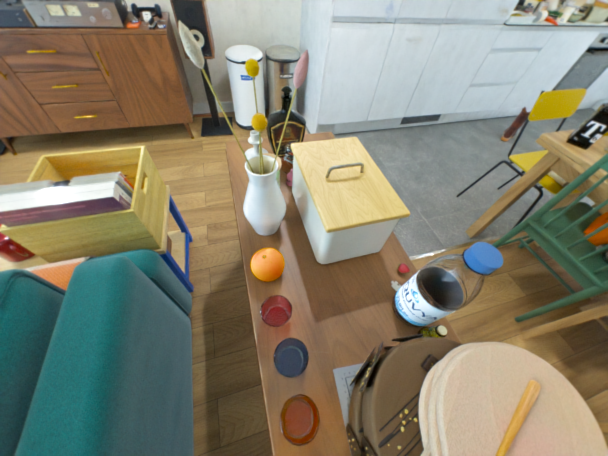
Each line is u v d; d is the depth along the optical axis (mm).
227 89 2325
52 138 2013
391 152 2255
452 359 305
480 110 2573
